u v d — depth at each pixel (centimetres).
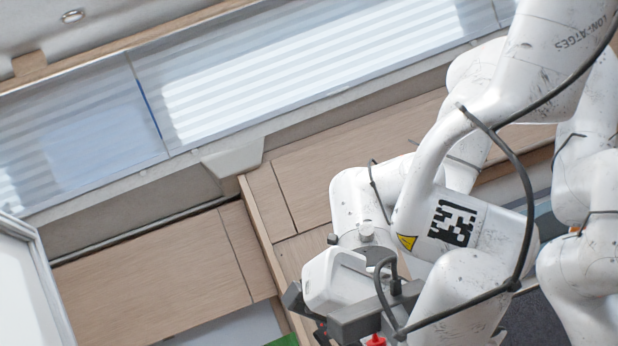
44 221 263.3
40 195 259.8
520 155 328.0
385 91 277.0
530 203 76.0
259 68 261.4
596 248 117.4
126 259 293.9
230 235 297.2
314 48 262.9
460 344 80.8
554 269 125.0
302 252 277.7
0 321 112.2
